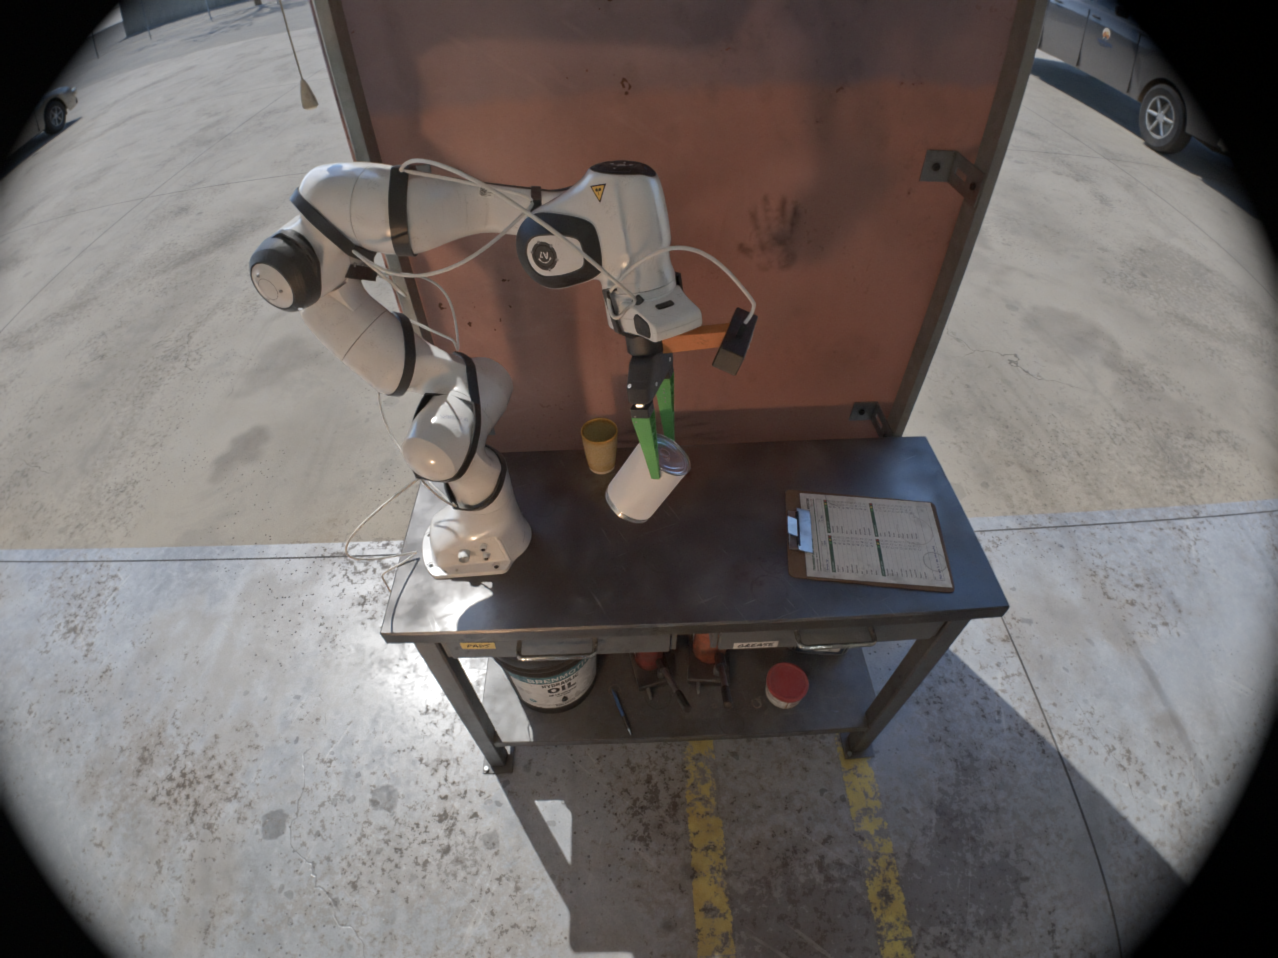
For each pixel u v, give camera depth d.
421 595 1.160
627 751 1.795
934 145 1.051
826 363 1.426
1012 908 1.433
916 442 1.396
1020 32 0.816
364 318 0.885
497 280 1.251
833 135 1.044
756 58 0.950
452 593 1.161
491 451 1.084
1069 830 1.551
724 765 1.755
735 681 1.725
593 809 1.685
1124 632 1.960
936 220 1.161
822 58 0.948
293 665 2.016
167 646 2.069
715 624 1.100
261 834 1.639
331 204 0.709
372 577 2.258
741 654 1.781
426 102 0.990
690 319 0.660
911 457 1.363
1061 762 1.685
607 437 1.357
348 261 0.828
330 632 2.102
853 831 1.610
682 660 1.775
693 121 1.028
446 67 0.950
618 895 1.531
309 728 1.863
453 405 0.942
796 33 0.920
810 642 1.215
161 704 1.914
